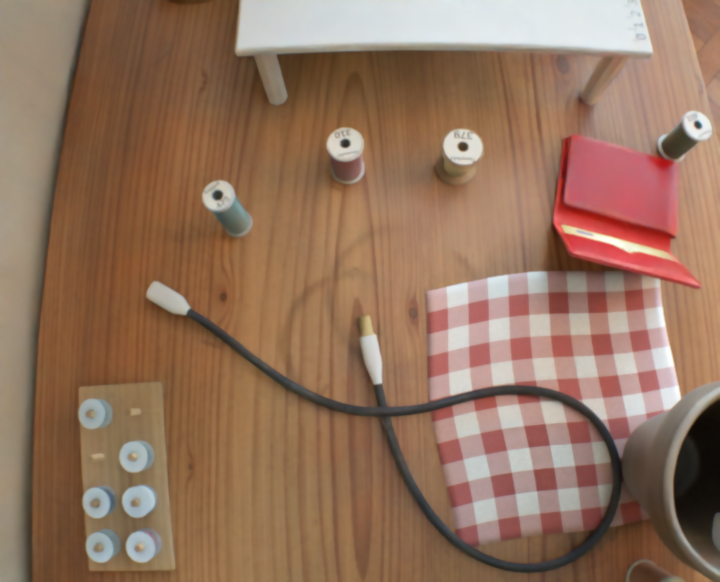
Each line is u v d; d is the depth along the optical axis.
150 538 0.316
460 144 0.357
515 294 0.367
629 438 0.339
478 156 0.351
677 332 0.363
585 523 0.336
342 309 0.365
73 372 0.354
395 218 0.378
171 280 0.368
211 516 0.336
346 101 0.396
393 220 0.378
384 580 0.329
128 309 0.364
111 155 0.387
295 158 0.387
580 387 0.354
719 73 1.258
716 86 1.249
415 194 0.382
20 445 0.346
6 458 0.329
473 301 0.366
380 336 0.361
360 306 0.365
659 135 0.394
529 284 0.369
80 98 0.398
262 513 0.337
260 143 0.389
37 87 0.369
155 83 0.400
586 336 0.361
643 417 0.350
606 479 0.342
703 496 0.321
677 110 0.399
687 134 0.351
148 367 0.356
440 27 0.319
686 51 0.411
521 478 0.342
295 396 0.353
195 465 0.343
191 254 0.372
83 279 0.368
